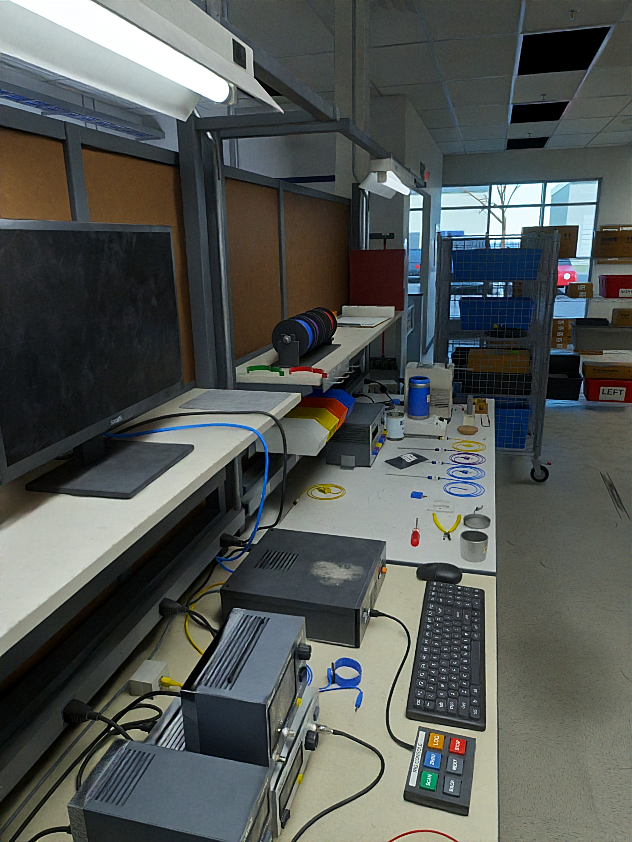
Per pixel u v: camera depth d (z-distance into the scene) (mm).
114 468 946
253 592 1297
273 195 2031
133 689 1137
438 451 2422
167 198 1375
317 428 1800
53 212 1022
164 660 1238
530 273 4159
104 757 817
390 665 1209
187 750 860
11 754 862
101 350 904
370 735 1039
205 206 1421
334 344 2077
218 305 1570
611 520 3839
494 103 6474
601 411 6222
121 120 5903
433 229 9522
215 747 846
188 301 1499
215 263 1541
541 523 3818
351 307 2875
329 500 1986
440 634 1264
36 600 619
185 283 1479
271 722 832
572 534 3669
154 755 821
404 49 4572
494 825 876
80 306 850
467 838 858
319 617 1263
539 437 4377
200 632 1324
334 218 2824
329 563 1407
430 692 1106
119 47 560
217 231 1437
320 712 1092
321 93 5879
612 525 3772
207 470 972
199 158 1379
